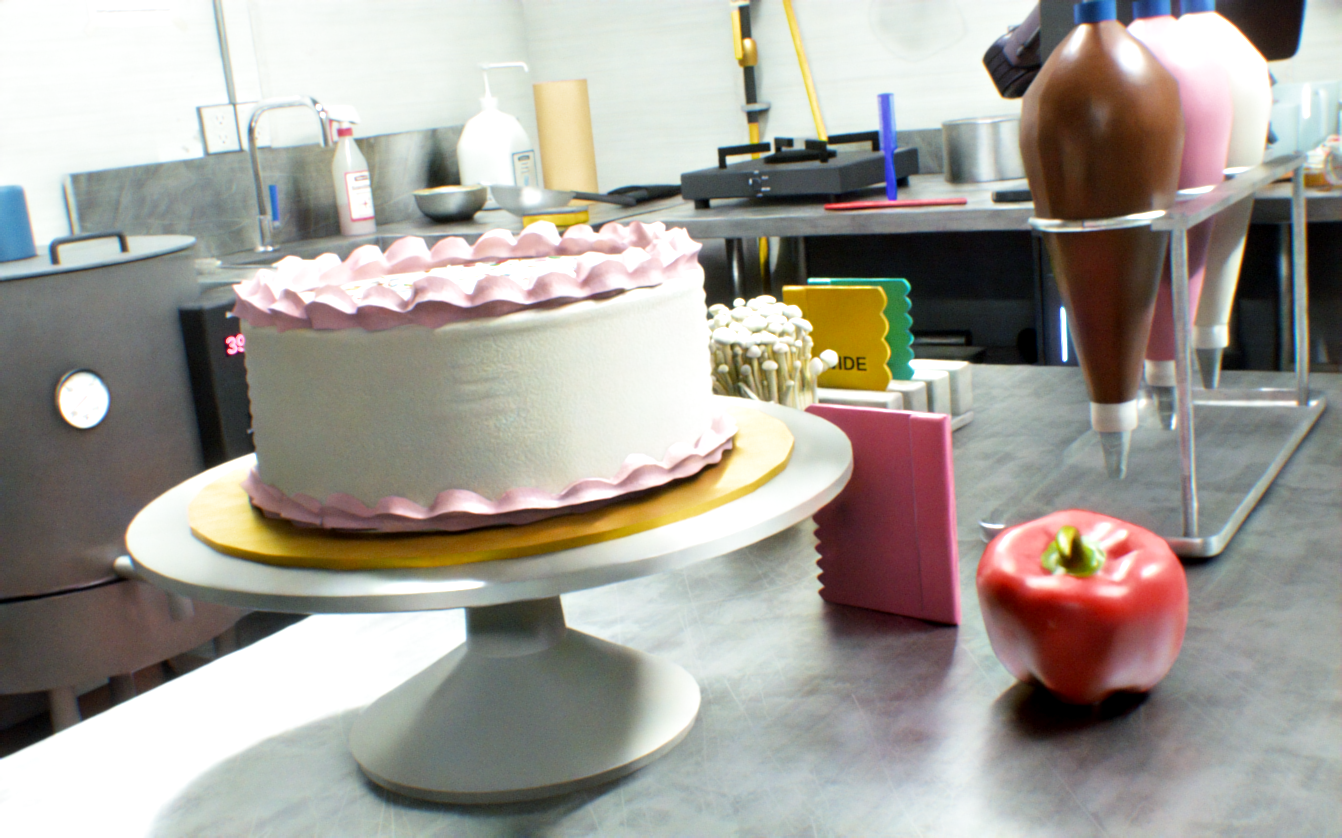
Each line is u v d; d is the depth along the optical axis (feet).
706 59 11.948
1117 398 2.731
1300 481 2.971
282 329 1.846
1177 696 2.077
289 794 2.048
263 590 1.696
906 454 2.395
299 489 1.890
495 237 2.307
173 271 7.616
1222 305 3.336
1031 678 2.106
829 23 11.299
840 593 2.548
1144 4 2.911
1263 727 1.961
